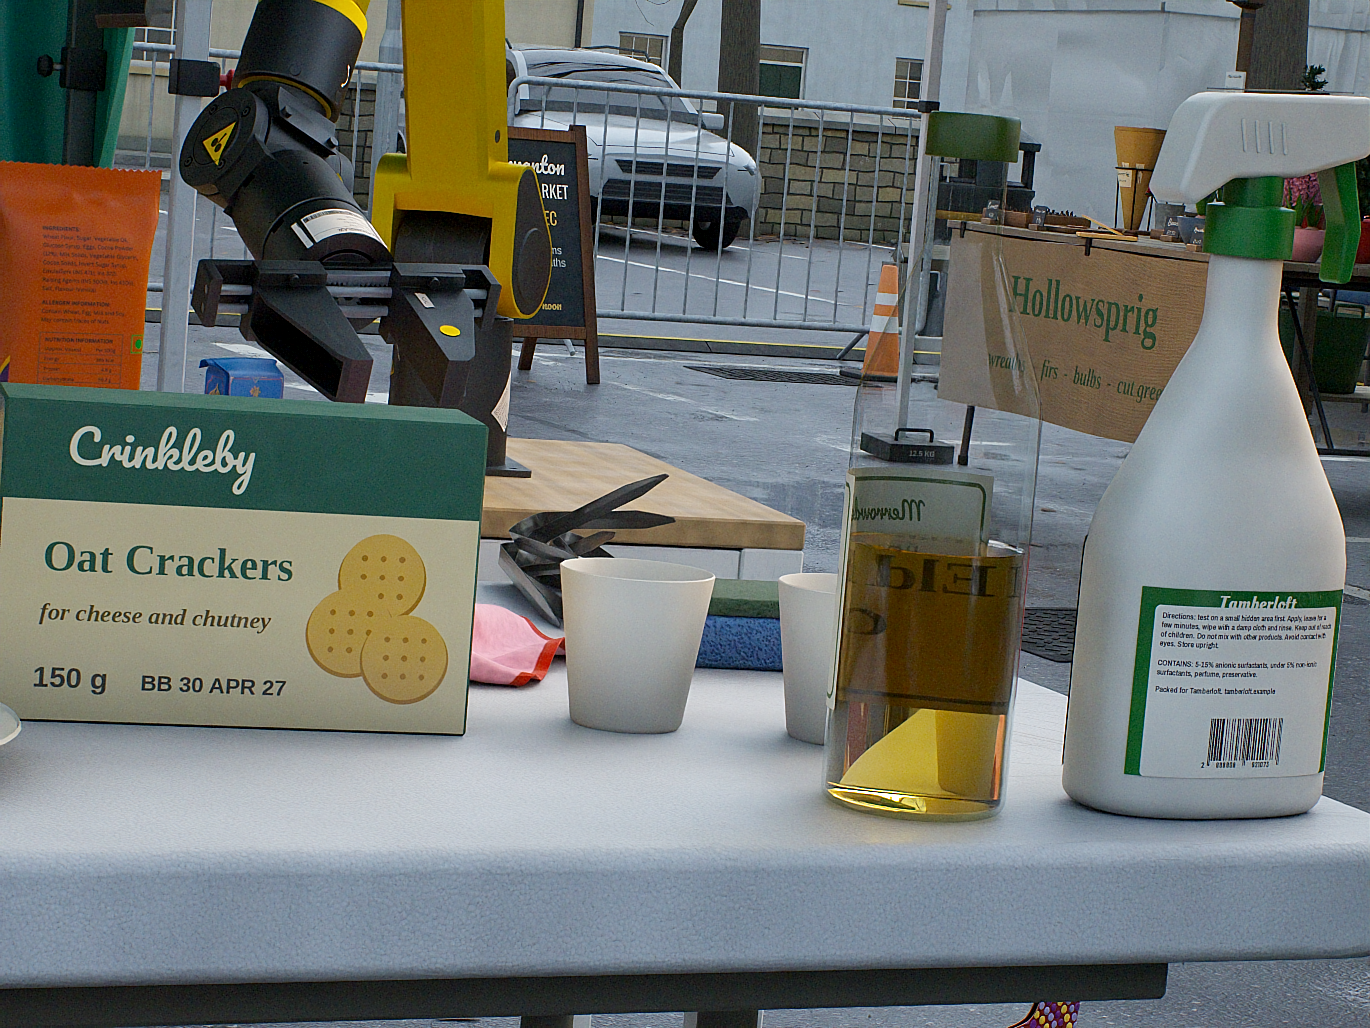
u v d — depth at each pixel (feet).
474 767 4.079
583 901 3.686
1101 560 4.094
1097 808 4.119
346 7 5.785
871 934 3.827
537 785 4.003
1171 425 4.094
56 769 3.865
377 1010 3.835
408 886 3.606
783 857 3.777
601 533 5.360
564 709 4.524
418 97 6.409
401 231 6.513
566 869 3.675
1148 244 31.049
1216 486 4.076
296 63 5.716
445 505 4.224
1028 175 54.592
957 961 3.879
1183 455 4.077
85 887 3.472
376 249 5.426
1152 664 4.068
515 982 3.895
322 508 4.186
